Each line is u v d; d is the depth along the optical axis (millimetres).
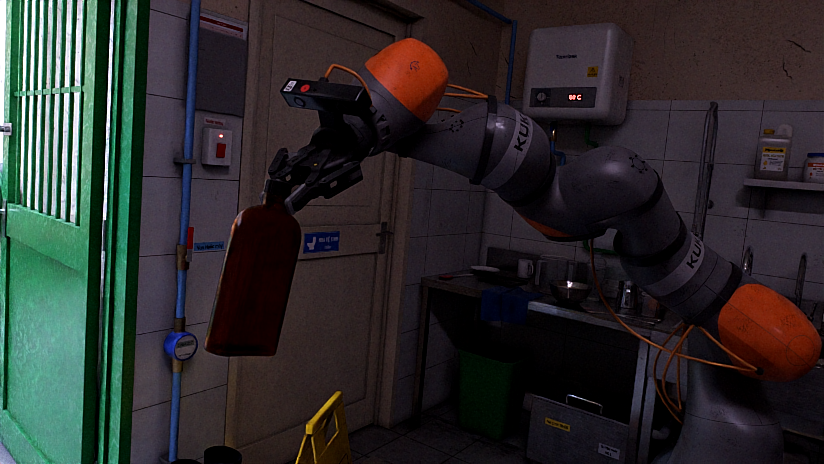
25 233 2263
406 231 2915
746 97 2714
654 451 2991
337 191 731
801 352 985
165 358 1921
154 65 1767
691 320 1035
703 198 2828
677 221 1005
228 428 2164
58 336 2057
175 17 1802
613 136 3076
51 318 2106
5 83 2428
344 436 1905
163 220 1854
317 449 1680
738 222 2742
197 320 2002
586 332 3187
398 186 2930
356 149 776
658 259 1000
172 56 1810
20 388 2378
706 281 1014
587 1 3144
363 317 2897
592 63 2772
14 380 2435
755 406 1090
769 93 2660
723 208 2778
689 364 1170
